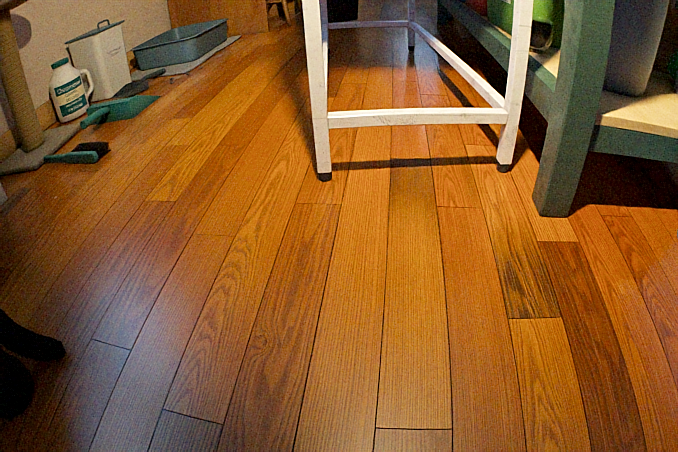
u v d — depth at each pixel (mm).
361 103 1038
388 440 350
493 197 671
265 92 1161
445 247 576
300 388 404
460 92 1099
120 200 725
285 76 1283
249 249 592
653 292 459
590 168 746
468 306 485
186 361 430
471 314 474
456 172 741
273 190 717
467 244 578
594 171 736
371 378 412
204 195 718
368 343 451
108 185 779
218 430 359
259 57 1550
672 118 517
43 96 1163
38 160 906
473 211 642
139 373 411
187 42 1536
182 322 479
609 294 471
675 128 480
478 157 785
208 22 1915
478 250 566
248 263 567
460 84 1159
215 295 518
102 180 801
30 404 344
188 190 736
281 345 452
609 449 294
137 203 711
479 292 502
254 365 429
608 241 559
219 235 622
